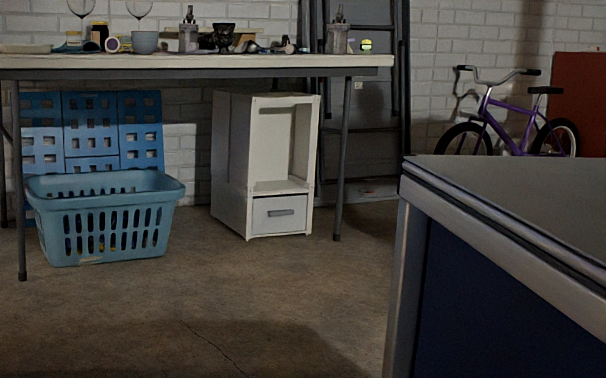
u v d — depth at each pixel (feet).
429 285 1.576
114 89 9.055
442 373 1.479
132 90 9.131
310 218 8.295
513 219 1.064
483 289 1.289
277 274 6.955
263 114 8.413
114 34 8.907
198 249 7.769
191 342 5.355
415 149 11.099
